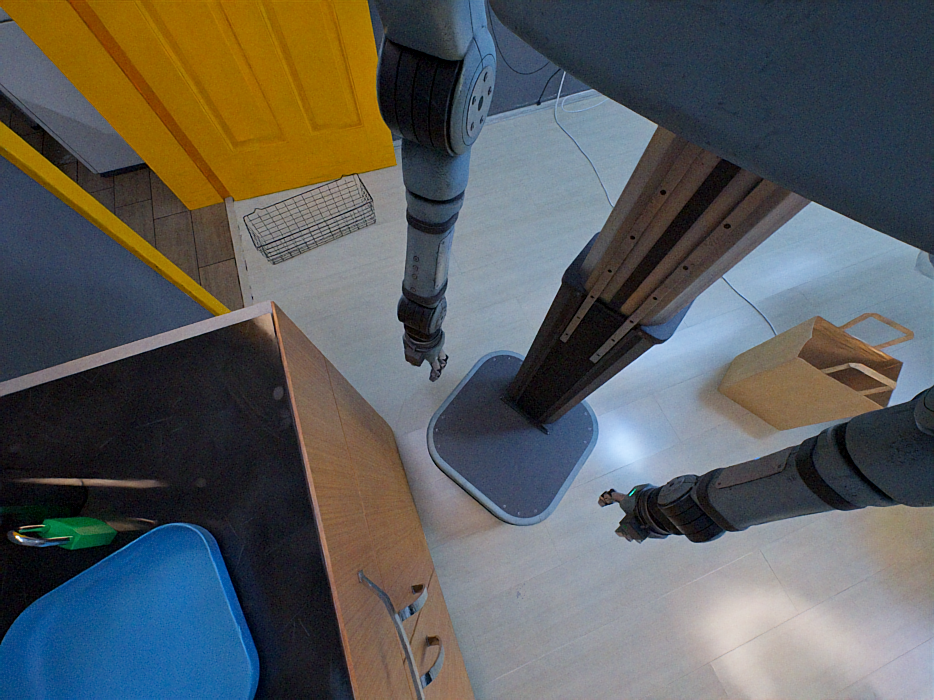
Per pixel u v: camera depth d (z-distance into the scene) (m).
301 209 1.722
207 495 0.364
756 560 1.185
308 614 0.328
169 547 0.345
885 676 1.075
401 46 0.289
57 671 0.310
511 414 1.096
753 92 0.088
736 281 1.587
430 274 0.490
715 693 1.056
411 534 0.893
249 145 1.530
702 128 0.100
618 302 0.471
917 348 1.473
